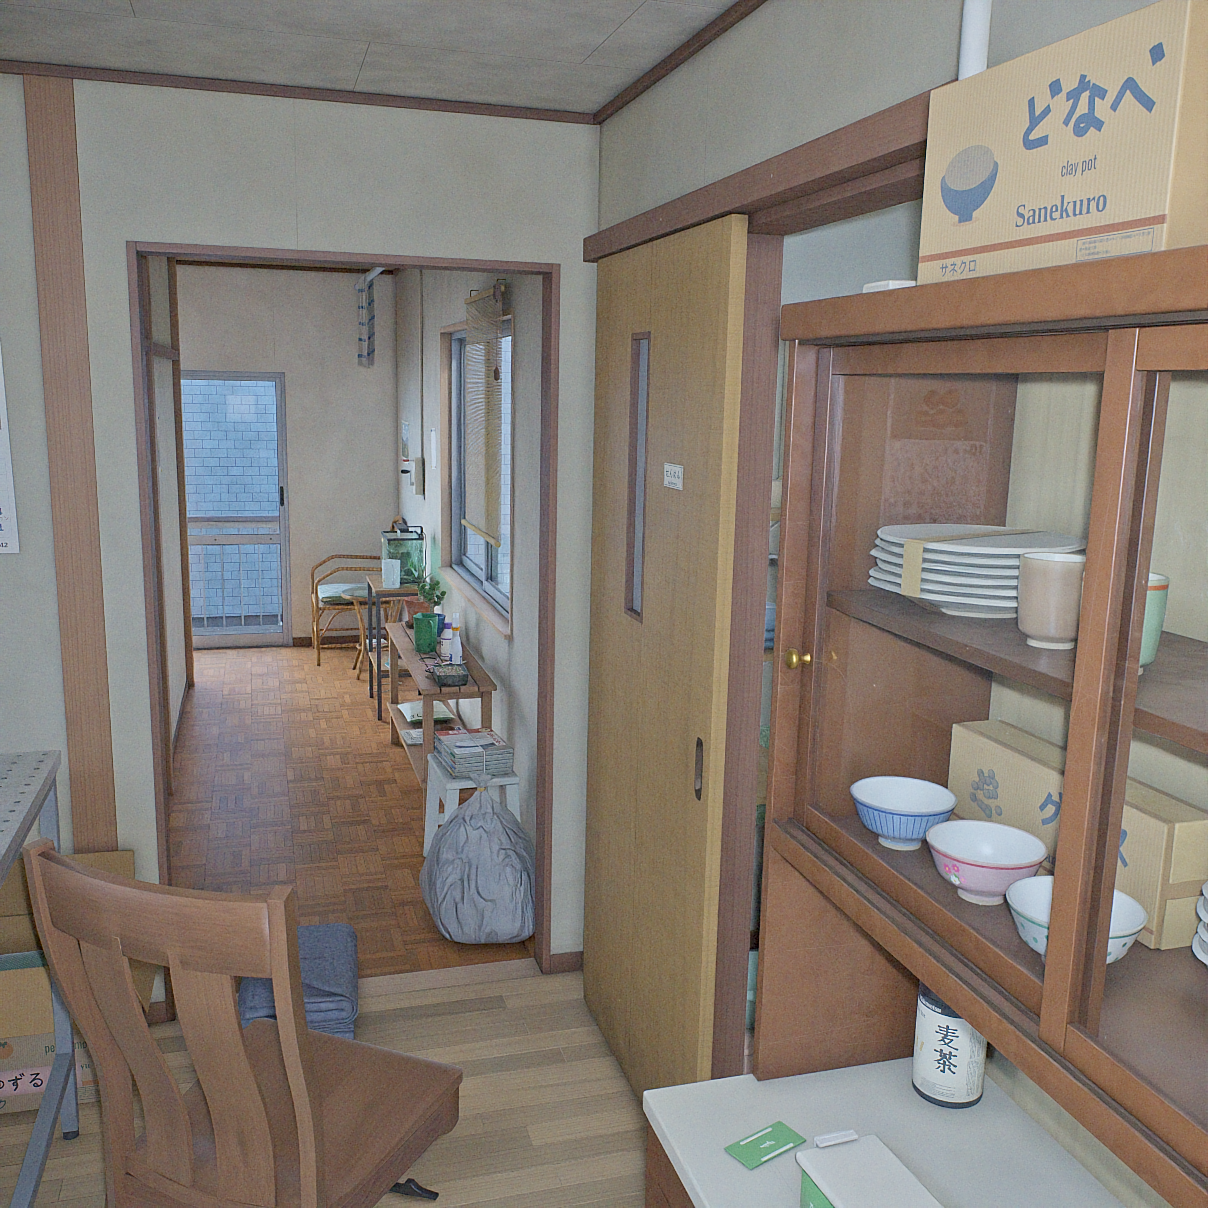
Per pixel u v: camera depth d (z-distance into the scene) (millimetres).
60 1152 2590
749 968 2934
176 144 2747
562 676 3269
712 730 2278
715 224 2173
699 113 2354
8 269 2707
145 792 3002
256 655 7307
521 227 3009
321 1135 1758
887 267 3320
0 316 2720
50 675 2896
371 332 5012
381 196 2898
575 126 3001
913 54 1597
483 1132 2692
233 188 2799
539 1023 3158
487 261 2997
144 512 2873
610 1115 2765
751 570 2356
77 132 2684
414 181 2914
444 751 4047
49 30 2383
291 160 2824
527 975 3413
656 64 2534
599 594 2995
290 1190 1834
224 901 1576
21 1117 2709
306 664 7103
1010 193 934
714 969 2380
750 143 2121
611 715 2926
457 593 5431
